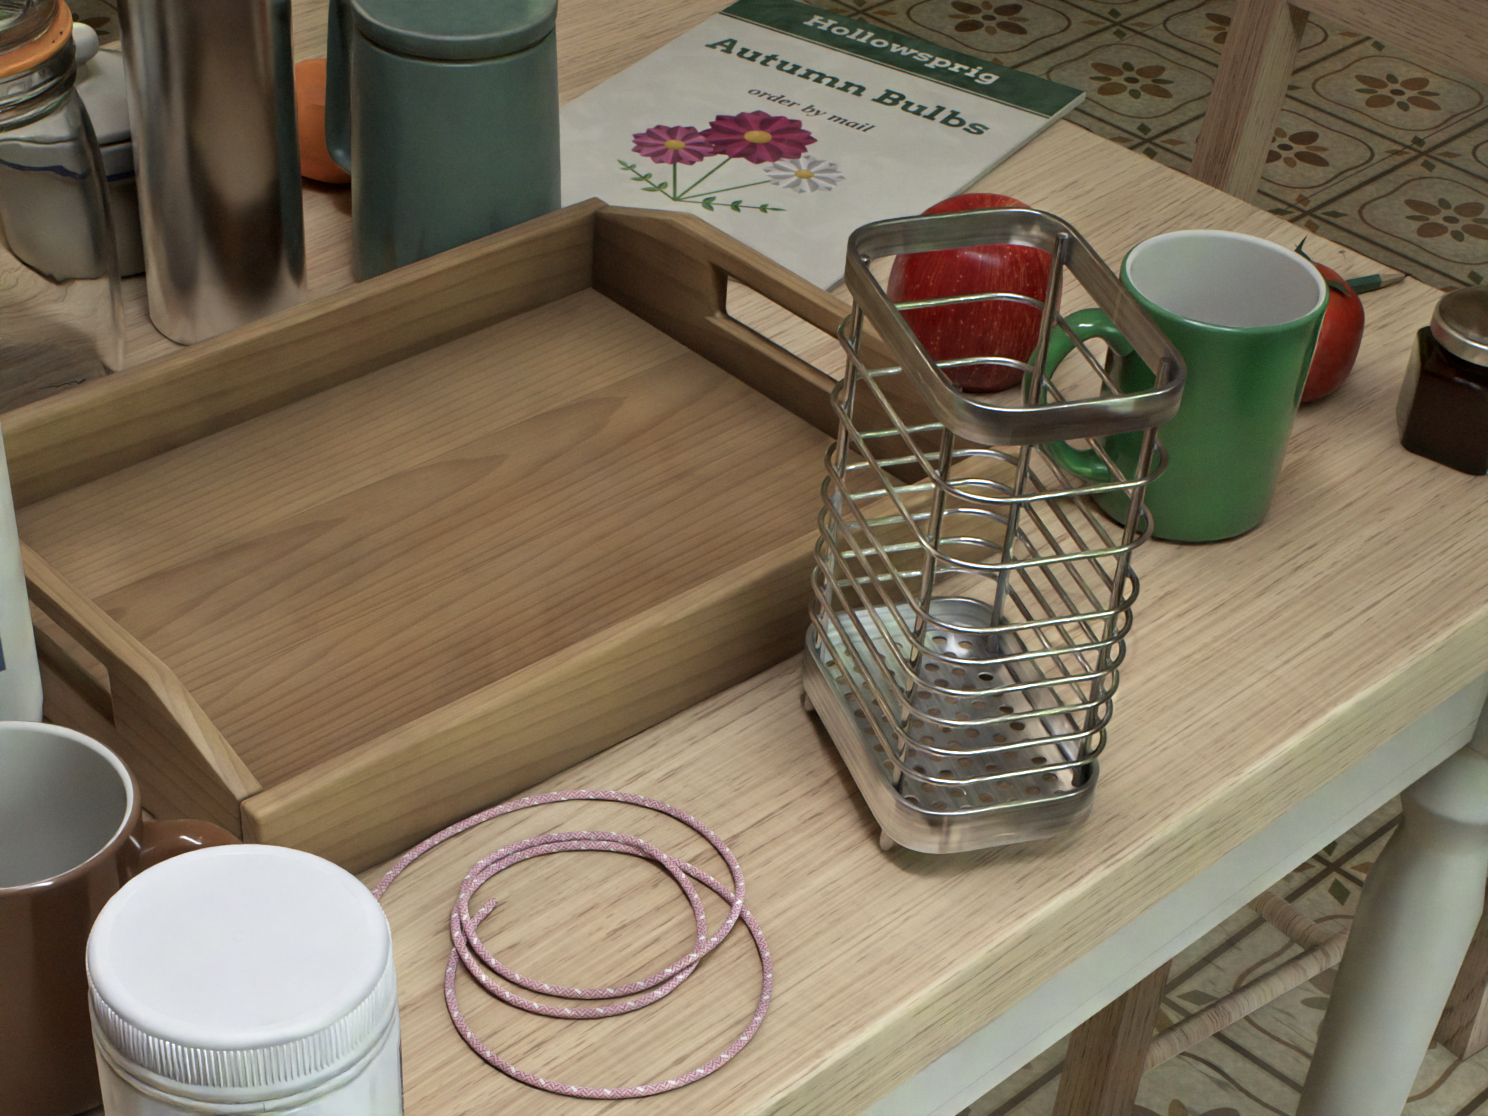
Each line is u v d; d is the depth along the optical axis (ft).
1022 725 3.037
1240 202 3.994
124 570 3.149
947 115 4.139
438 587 3.146
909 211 3.903
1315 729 3.058
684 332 3.560
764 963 2.716
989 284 3.427
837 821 2.901
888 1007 2.689
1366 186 9.435
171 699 2.705
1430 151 9.655
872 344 3.273
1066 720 2.895
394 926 2.752
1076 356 3.646
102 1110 2.547
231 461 3.329
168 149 3.373
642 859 2.843
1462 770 3.932
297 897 2.188
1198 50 10.221
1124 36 10.292
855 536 3.057
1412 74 10.128
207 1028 2.071
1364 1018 4.307
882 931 2.772
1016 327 3.468
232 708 2.963
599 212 3.590
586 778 2.940
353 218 3.650
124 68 3.363
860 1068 2.689
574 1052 2.626
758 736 3.006
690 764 2.965
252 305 3.534
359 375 3.485
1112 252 3.866
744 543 3.234
